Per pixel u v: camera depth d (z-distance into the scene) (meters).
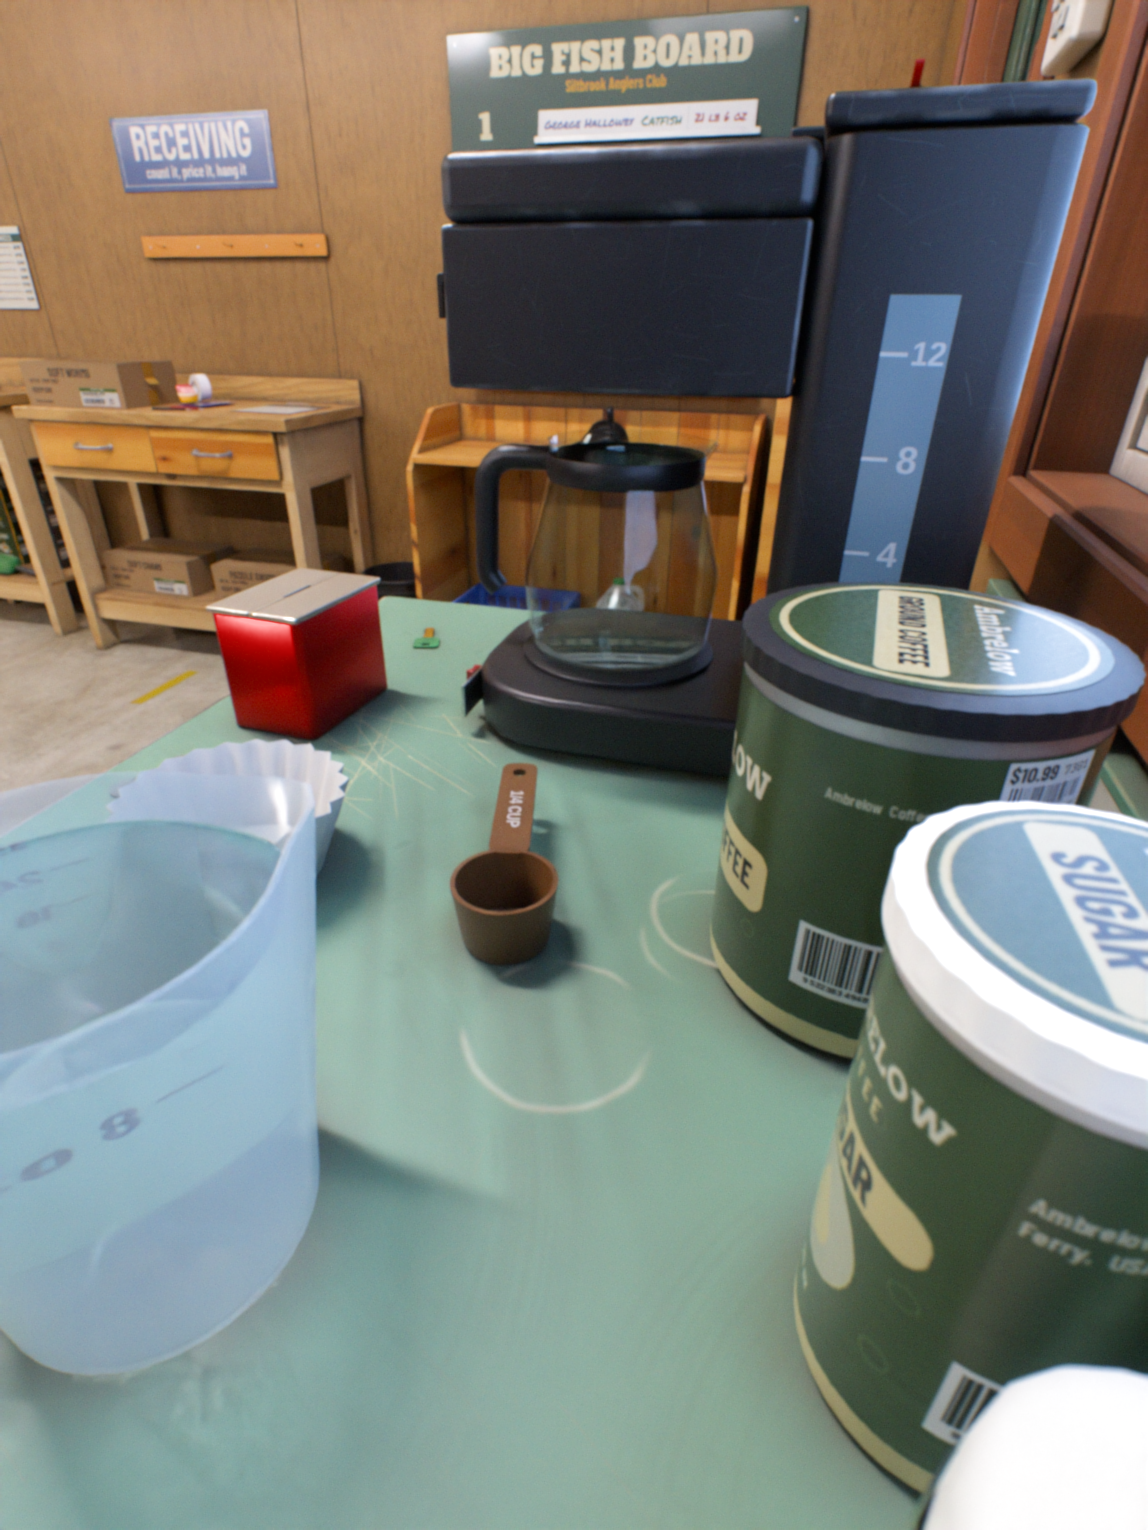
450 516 2.809
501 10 2.221
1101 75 0.590
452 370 0.431
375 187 2.516
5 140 2.765
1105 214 0.588
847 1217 0.192
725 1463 0.207
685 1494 0.202
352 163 2.502
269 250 2.677
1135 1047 0.125
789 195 0.355
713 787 0.506
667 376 0.403
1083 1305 0.150
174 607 2.962
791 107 2.134
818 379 0.386
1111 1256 0.143
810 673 0.259
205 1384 0.221
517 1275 0.247
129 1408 0.216
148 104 2.585
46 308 3.019
